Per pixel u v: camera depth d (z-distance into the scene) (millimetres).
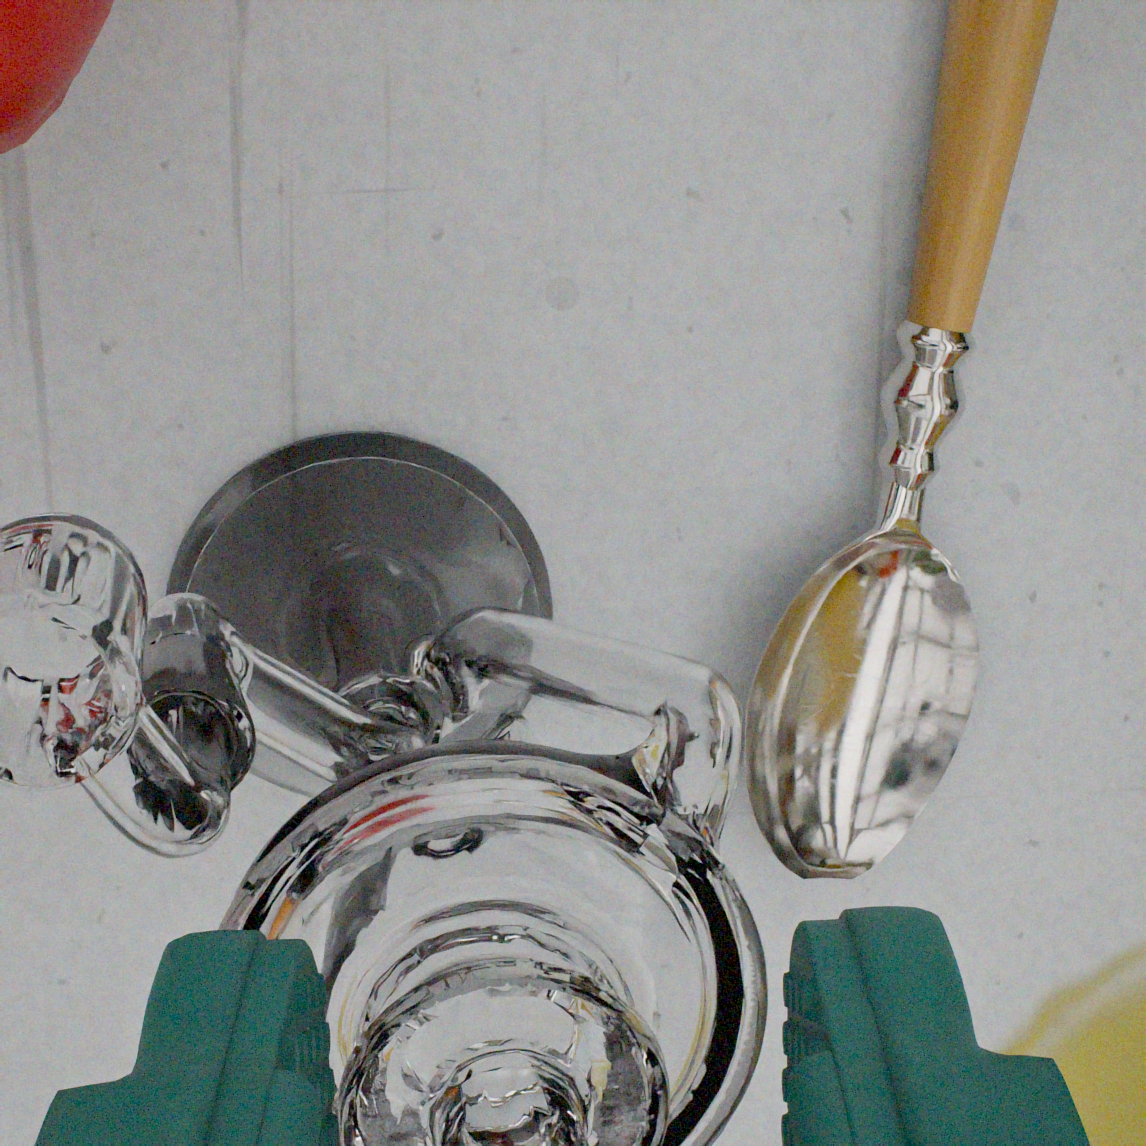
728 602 290
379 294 272
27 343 271
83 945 301
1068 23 266
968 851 307
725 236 273
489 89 264
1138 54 268
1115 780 305
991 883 309
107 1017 305
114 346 272
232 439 277
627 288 274
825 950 151
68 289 269
